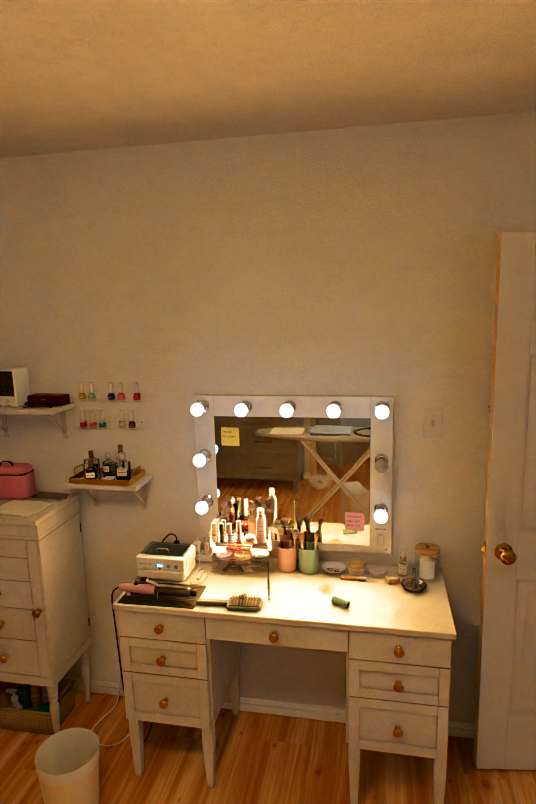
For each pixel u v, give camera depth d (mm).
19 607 2300
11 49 1358
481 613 2121
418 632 1854
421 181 2034
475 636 2307
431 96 1755
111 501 2527
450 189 2020
